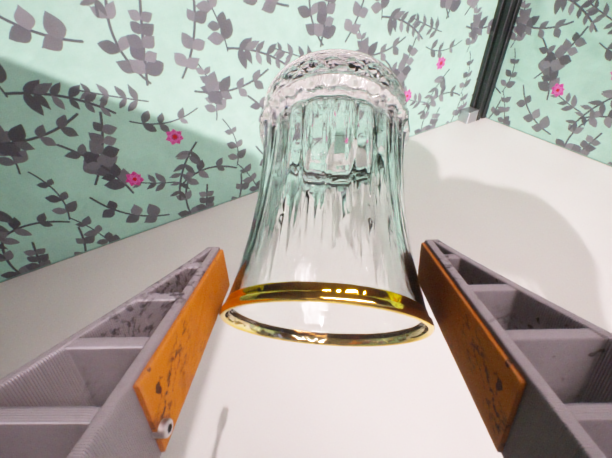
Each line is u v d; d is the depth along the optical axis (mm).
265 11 563
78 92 506
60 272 627
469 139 885
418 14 707
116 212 647
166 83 556
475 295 67
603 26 660
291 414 401
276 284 71
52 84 485
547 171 742
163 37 516
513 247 577
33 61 461
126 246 669
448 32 774
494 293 69
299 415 400
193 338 73
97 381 63
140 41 505
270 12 567
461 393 403
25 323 542
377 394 410
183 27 520
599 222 606
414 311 71
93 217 631
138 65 522
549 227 607
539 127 845
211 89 596
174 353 63
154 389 56
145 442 54
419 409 393
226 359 463
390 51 729
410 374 426
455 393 404
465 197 696
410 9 691
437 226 635
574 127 773
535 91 822
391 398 406
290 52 624
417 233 625
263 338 483
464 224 633
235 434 390
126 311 70
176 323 65
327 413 399
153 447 56
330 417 395
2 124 485
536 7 753
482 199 686
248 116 660
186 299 72
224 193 741
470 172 765
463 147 855
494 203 673
